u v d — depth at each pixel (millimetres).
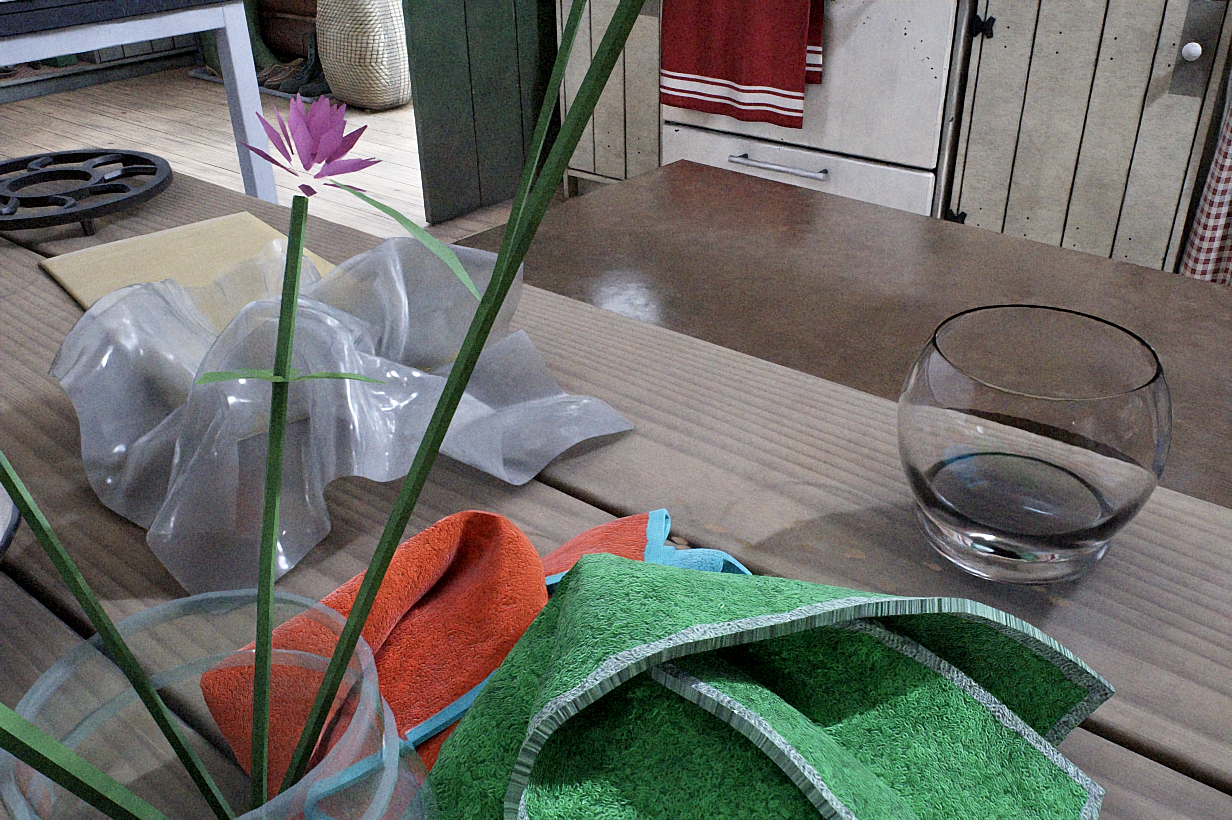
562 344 614
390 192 3240
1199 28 1979
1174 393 1176
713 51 2507
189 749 217
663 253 1564
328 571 436
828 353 1276
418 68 2764
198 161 3560
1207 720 358
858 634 316
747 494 479
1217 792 332
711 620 288
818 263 1520
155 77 4675
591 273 1504
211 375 200
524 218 158
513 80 3000
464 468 501
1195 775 343
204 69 4736
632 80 2843
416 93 2792
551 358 598
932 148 2343
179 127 3941
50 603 428
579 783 281
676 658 294
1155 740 351
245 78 1370
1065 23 2119
